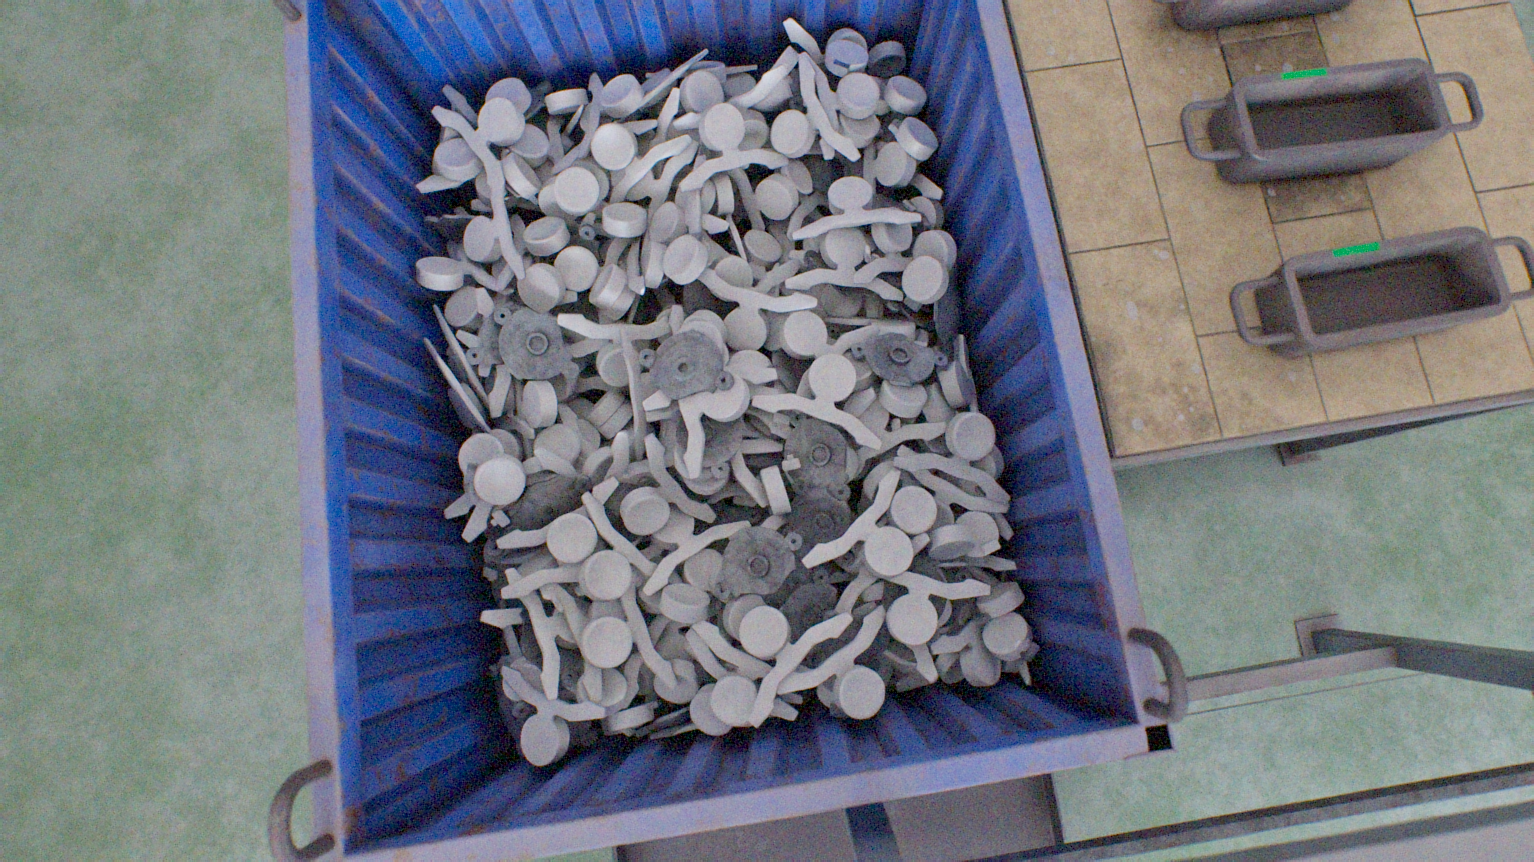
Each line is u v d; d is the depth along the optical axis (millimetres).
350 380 837
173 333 1410
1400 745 1266
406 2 938
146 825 1255
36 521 1348
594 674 909
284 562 1332
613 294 994
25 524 1347
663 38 1066
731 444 916
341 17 957
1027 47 882
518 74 1108
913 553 934
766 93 1024
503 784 864
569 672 921
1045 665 1025
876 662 982
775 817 677
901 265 1033
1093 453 734
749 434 989
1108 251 835
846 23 1117
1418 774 1258
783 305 977
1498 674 951
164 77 1507
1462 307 795
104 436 1375
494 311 970
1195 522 1336
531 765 946
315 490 732
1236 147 806
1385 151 802
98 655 1305
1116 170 853
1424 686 1283
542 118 1125
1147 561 1324
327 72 853
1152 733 687
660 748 954
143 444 1372
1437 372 809
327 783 683
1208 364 813
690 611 907
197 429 1376
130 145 1480
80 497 1355
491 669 1029
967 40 879
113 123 1489
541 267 986
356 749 717
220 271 1432
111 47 1520
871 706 904
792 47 1151
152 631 1312
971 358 1075
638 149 1072
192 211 1454
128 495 1355
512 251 990
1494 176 850
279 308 1417
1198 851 1239
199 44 1520
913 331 1017
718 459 905
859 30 1113
